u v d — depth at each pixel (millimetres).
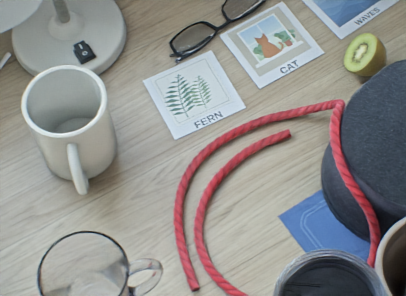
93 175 1095
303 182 1085
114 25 1177
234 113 1131
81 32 1169
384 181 984
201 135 1120
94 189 1096
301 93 1139
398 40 1165
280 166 1096
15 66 1178
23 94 1045
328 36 1173
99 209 1084
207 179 1094
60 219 1081
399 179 984
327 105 1090
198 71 1159
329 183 1040
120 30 1174
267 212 1071
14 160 1119
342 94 1135
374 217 1003
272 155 1103
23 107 1036
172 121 1130
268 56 1163
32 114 1064
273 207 1073
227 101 1138
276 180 1088
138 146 1118
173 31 1189
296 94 1138
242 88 1146
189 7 1205
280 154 1103
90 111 1120
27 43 1171
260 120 1115
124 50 1181
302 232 1056
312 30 1178
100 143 1058
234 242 1057
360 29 1175
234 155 1106
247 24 1186
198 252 1045
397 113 1018
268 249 1051
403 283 1006
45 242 1070
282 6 1196
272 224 1064
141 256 1055
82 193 1046
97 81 1047
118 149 1118
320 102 1131
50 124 1115
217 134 1120
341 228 1056
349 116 1020
